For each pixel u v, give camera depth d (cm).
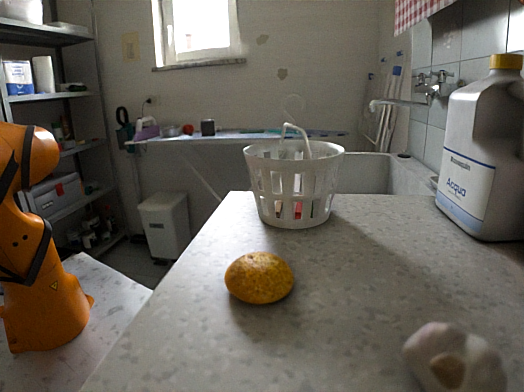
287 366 20.7
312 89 168.8
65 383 35.8
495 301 24.5
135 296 56.9
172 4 173.9
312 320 25.5
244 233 42.9
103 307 53.1
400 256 34.4
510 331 20.6
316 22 154.4
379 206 50.0
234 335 24.1
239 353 22.2
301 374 19.9
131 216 226.2
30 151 37.6
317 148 51.5
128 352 22.0
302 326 24.8
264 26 160.4
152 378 19.6
